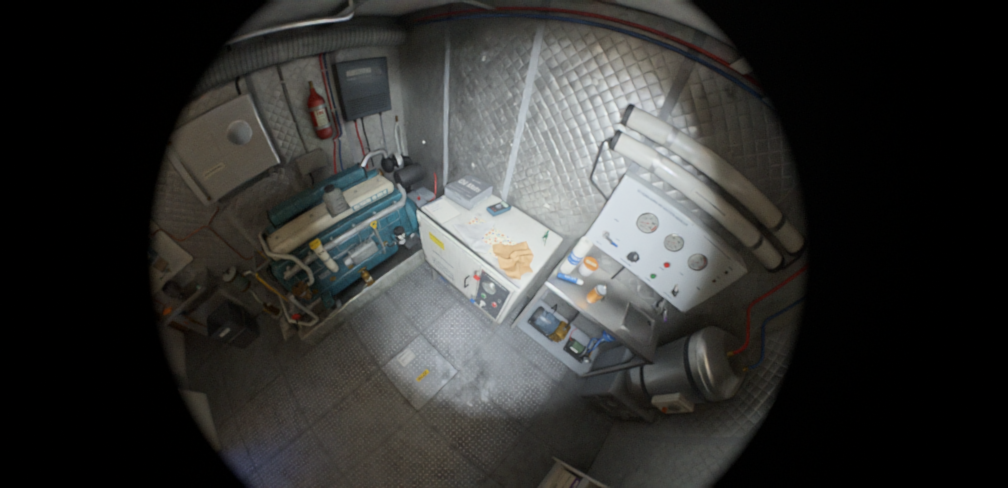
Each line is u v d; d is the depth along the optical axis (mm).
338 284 1464
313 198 1108
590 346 1491
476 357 1487
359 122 1295
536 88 772
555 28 527
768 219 304
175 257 535
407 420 1127
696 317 763
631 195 685
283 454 723
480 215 1246
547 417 1216
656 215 646
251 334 1142
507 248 1086
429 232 1265
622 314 931
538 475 931
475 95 1004
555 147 910
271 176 983
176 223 500
